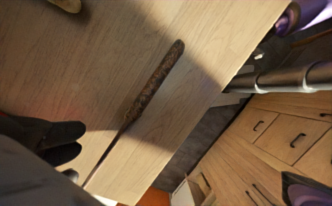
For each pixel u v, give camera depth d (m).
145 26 0.148
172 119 0.191
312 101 0.693
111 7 0.137
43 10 0.129
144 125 0.187
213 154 1.152
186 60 0.167
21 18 0.128
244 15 0.161
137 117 0.119
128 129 0.185
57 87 0.153
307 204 0.186
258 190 0.651
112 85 0.162
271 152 0.727
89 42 0.144
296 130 0.680
